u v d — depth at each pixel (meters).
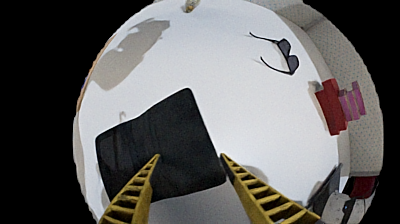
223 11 0.241
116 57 0.125
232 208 0.199
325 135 0.349
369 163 0.350
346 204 0.216
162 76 0.172
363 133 0.410
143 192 0.052
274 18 0.362
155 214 0.148
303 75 0.332
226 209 0.194
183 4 0.188
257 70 0.248
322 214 0.290
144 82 0.159
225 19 0.237
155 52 0.166
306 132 0.295
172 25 0.178
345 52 0.311
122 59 0.134
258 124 0.232
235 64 0.228
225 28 0.231
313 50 0.471
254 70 0.245
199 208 0.178
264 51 0.269
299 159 0.273
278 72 0.276
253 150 0.223
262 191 0.072
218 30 0.223
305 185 0.281
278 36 0.321
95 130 0.114
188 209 0.171
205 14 0.214
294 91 0.293
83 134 0.093
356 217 0.127
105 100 0.124
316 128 0.322
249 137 0.222
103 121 0.124
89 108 0.102
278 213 0.055
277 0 0.262
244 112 0.223
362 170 0.422
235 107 0.217
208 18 0.216
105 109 0.125
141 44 0.151
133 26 0.126
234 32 0.240
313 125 0.315
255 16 0.298
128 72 0.144
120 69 0.135
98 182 0.107
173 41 0.180
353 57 0.256
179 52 0.185
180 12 0.185
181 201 0.169
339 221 0.207
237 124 0.216
